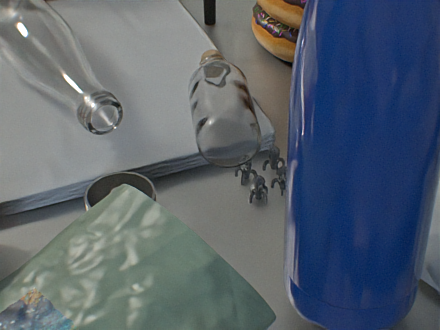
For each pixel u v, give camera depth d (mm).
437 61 316
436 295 439
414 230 366
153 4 684
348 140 330
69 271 407
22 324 398
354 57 311
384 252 366
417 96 319
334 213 356
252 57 640
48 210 500
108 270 397
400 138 327
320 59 321
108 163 514
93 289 393
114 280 393
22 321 399
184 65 605
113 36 641
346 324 397
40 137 538
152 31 645
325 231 365
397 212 353
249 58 638
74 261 410
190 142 529
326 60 319
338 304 389
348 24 307
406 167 338
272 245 472
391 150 330
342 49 312
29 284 418
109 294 389
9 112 563
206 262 394
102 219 421
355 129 326
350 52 311
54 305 398
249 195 500
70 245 420
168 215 404
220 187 515
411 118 323
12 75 599
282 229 483
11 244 477
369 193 344
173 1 687
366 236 359
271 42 620
